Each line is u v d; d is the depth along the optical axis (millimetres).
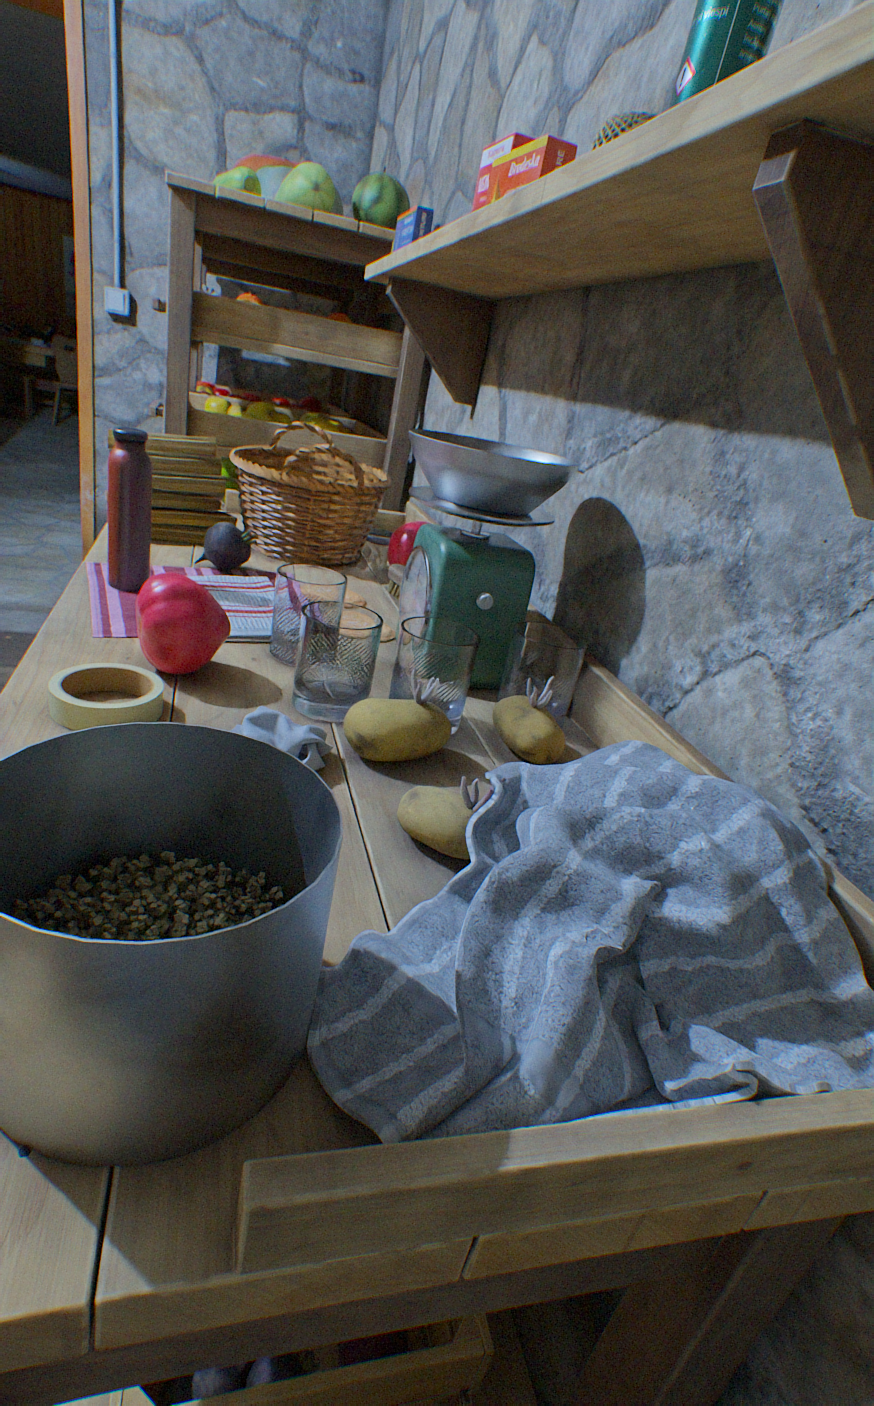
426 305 1167
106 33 2086
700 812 459
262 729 620
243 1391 584
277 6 2134
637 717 690
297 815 389
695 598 661
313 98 2245
